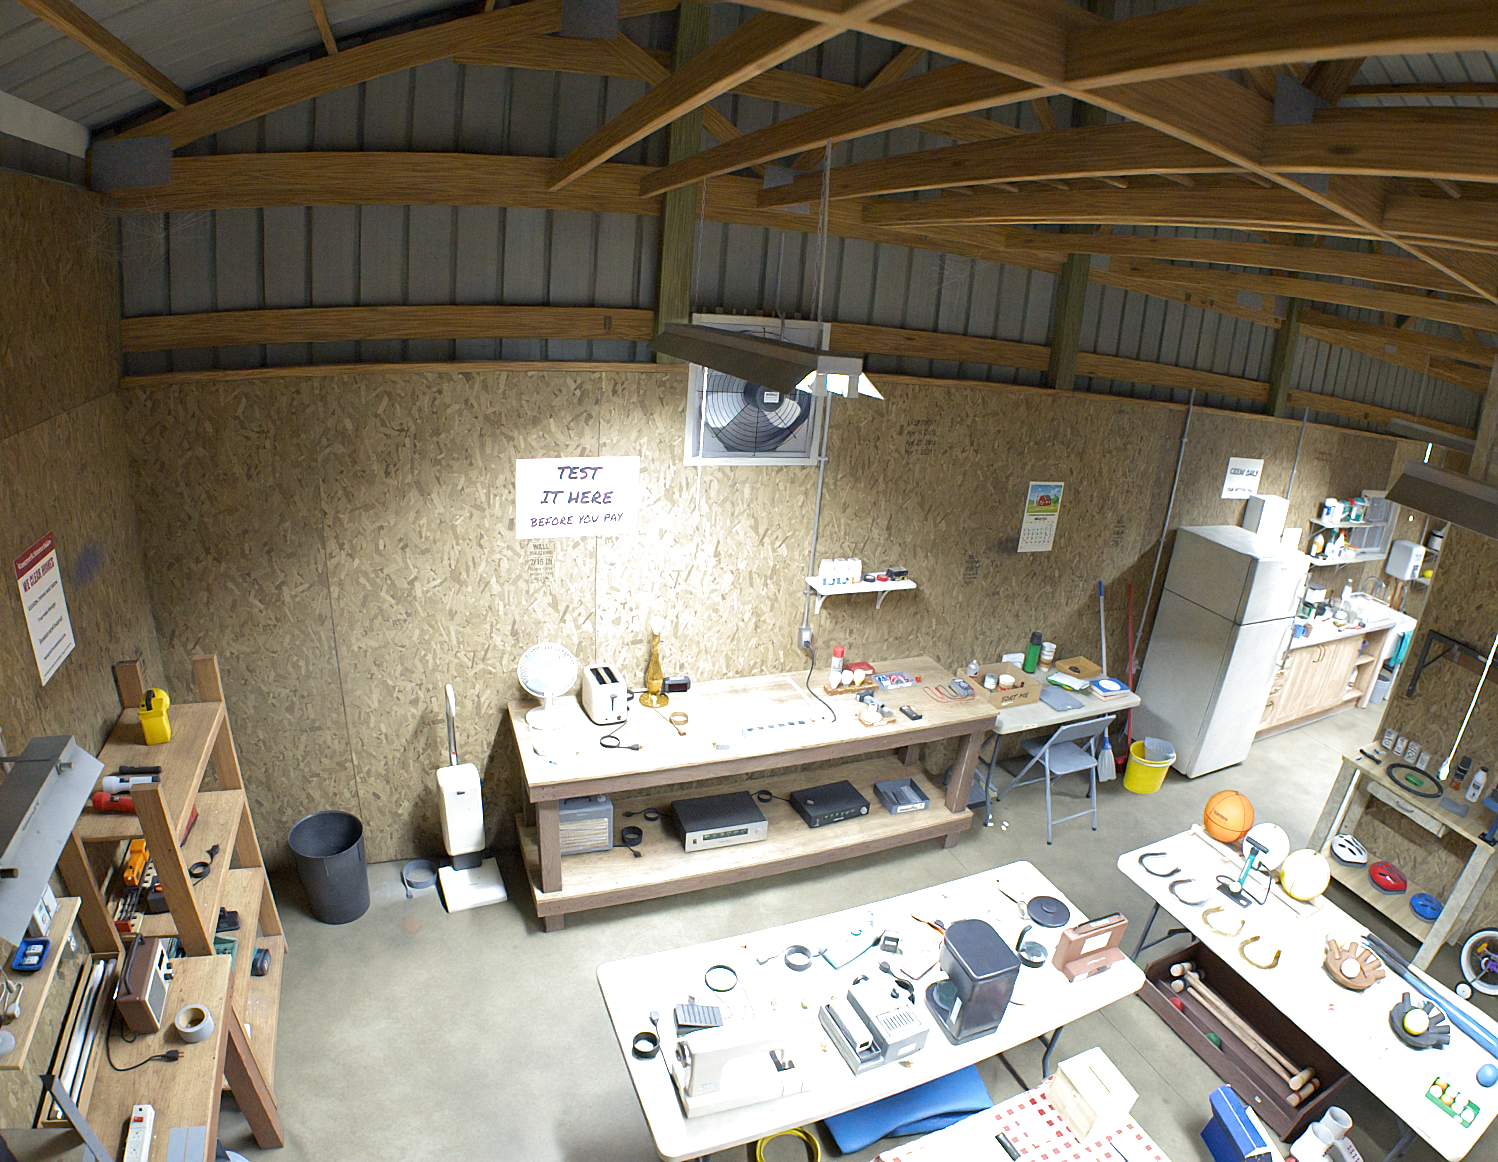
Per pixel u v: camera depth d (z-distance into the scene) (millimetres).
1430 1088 1929
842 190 2743
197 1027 1807
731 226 3515
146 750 2366
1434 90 3707
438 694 3677
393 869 3856
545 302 3367
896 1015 2276
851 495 4113
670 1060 2197
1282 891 2918
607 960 3470
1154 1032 3143
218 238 2735
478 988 3220
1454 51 554
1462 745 3556
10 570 1793
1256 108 1215
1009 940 2746
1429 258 1589
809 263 3716
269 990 2868
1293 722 5940
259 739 3411
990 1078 2949
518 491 3477
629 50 2986
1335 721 6120
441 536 3420
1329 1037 2215
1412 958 3428
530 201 3128
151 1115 1545
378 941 3384
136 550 2865
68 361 2168
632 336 3510
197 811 2701
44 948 1566
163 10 1728
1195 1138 2599
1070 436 4521
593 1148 2567
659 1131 1963
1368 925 3713
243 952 2576
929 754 5025
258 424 2952
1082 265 4137
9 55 1477
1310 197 1379
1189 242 2900
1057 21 1022
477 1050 2914
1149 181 2395
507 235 3181
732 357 2219
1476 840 3080
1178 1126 2663
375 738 3633
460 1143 2506
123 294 2669
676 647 4061
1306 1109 2464
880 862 4277
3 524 1756
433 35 2689
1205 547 4933
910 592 4485
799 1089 2104
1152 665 5434
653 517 3761
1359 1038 2190
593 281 3404
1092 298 4396
